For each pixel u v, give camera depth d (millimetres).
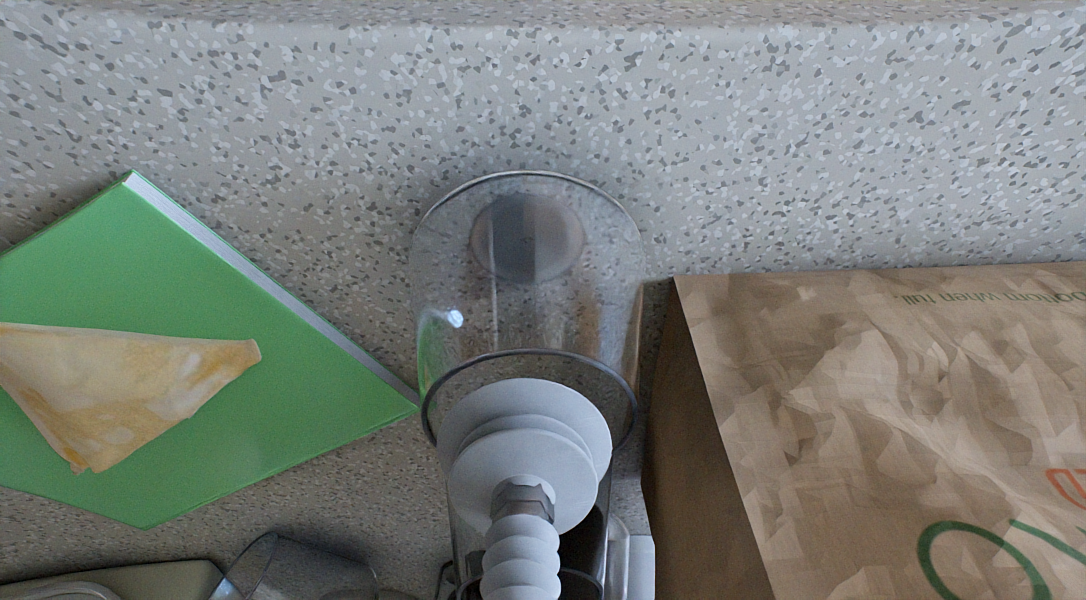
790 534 198
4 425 330
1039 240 278
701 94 225
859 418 220
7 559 444
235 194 248
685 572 238
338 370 310
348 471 392
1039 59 222
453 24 211
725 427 226
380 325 302
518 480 140
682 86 222
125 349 286
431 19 213
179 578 453
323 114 226
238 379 312
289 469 388
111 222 245
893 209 263
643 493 400
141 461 359
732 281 280
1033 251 282
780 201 258
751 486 210
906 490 199
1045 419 218
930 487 199
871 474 206
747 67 218
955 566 181
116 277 264
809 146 241
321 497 412
